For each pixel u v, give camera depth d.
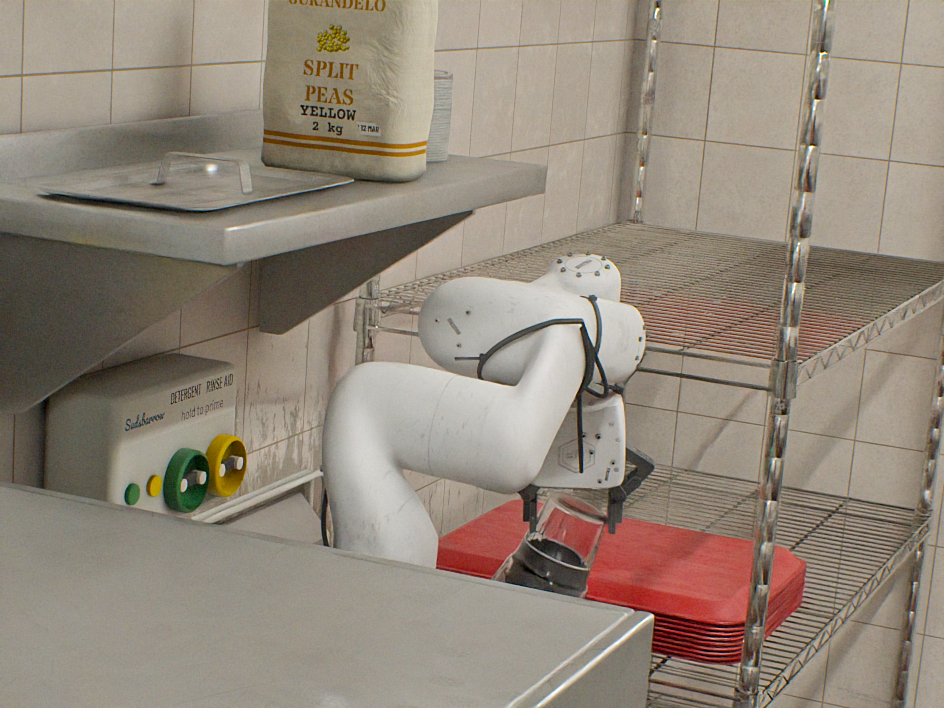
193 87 2.241
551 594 1.401
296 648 1.264
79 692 1.169
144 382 2.119
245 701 1.173
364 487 1.662
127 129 2.107
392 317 2.796
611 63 3.399
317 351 2.611
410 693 1.203
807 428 3.488
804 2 3.353
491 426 1.655
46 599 1.320
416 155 2.137
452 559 2.729
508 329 1.733
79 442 2.064
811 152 2.333
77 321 1.934
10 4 1.927
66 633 1.262
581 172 3.356
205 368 2.203
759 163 3.435
